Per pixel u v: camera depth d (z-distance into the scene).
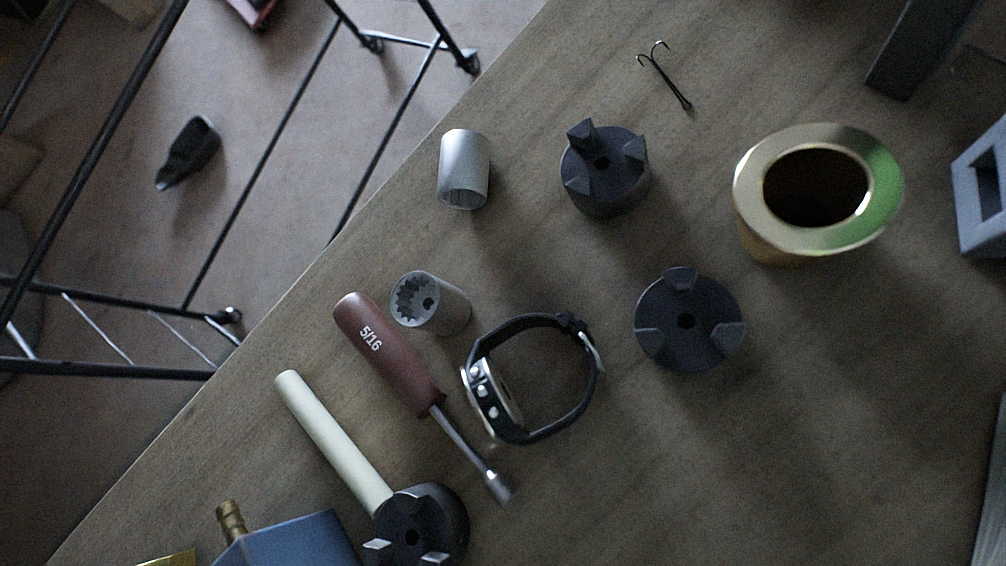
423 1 1.248
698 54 0.292
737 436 0.230
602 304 0.274
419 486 0.271
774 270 0.243
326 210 1.653
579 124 0.270
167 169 2.024
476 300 0.308
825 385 0.222
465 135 0.304
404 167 0.363
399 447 0.302
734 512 0.223
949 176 0.224
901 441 0.206
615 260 0.278
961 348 0.206
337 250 0.368
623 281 0.273
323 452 0.303
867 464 0.208
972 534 0.189
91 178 2.384
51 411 1.992
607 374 0.263
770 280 0.243
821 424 0.219
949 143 0.228
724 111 0.276
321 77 1.861
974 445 0.196
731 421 0.233
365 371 0.328
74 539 0.402
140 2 2.501
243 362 0.377
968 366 0.204
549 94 0.328
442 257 0.327
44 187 2.567
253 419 0.357
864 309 0.224
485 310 0.303
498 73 0.351
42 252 0.777
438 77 1.607
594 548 0.242
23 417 2.067
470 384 0.240
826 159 0.210
